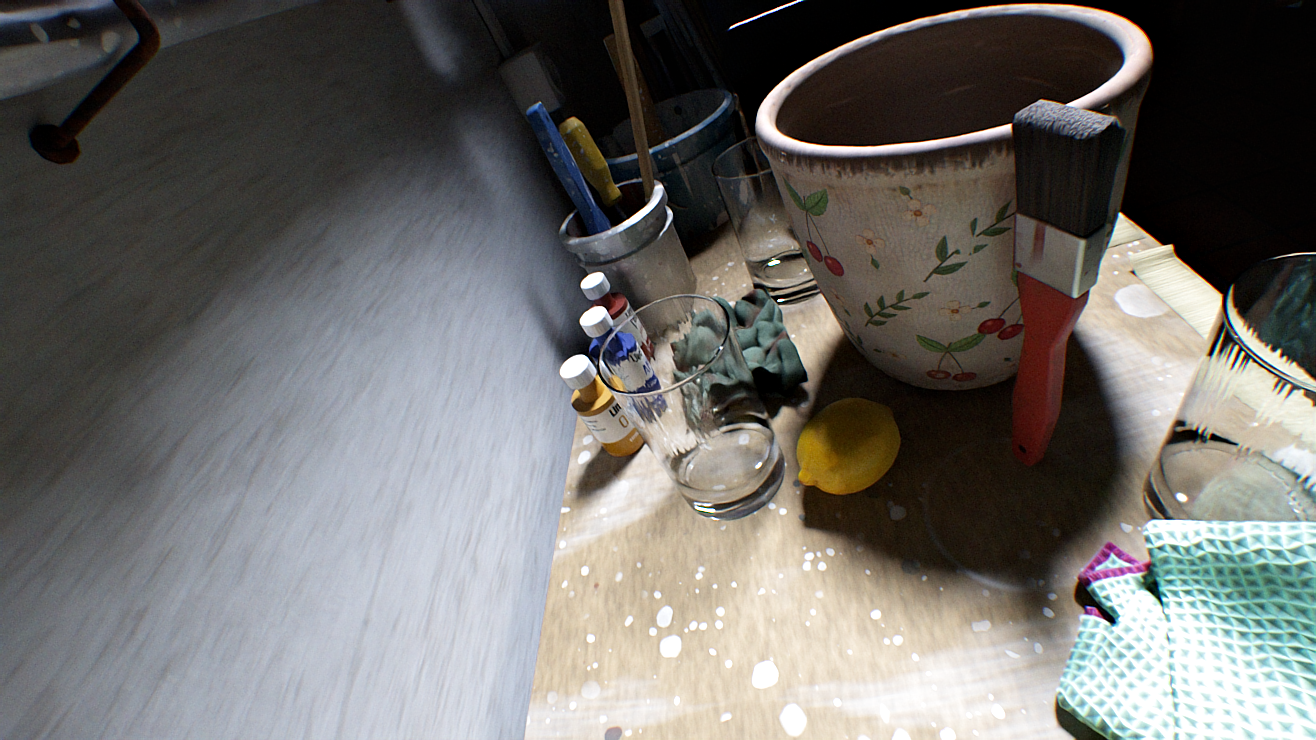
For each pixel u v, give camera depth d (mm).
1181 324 291
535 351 470
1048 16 253
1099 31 224
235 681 168
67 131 147
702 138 537
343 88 313
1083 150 148
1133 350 294
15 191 139
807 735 229
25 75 108
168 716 143
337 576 226
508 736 294
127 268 171
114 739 127
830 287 301
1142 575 209
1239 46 1639
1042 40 265
